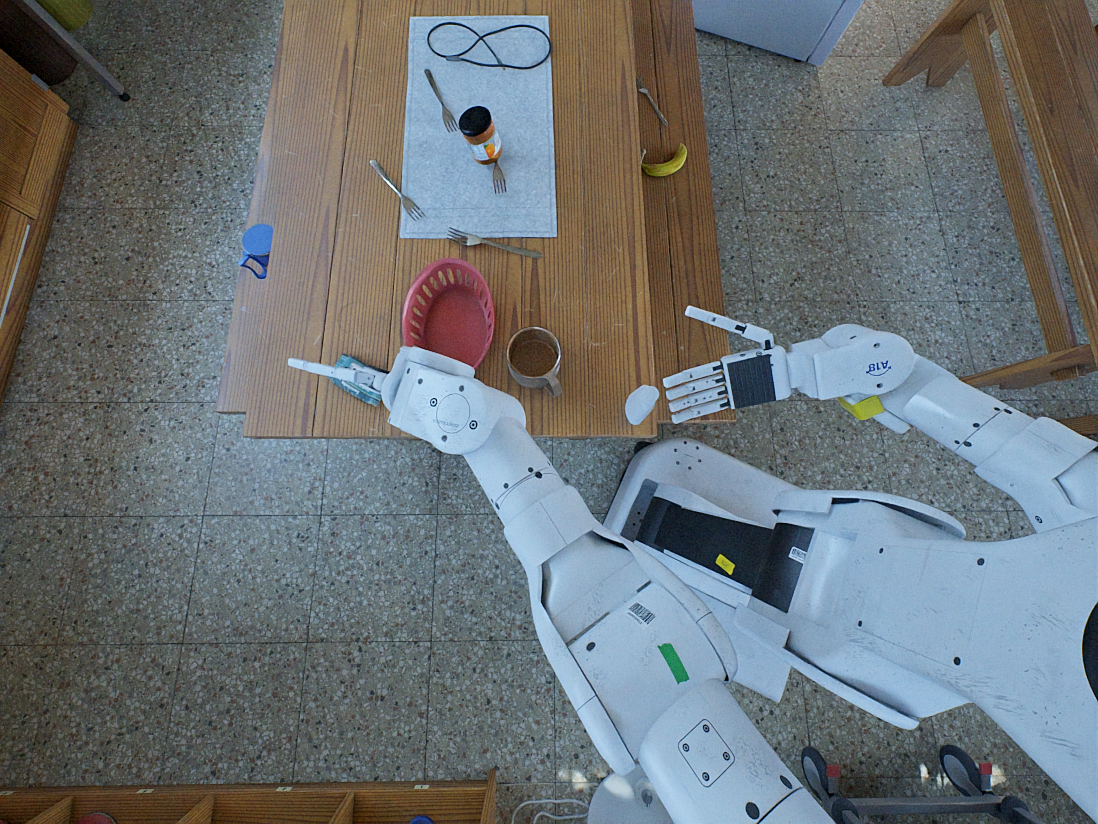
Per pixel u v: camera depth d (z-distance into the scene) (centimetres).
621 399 76.0
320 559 139.2
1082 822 126.3
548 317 79.3
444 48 92.1
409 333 72.9
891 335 50.8
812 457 148.6
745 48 187.3
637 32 131.1
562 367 77.2
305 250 81.6
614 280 81.1
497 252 82.0
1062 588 25.0
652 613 32.4
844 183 173.0
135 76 179.8
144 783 125.2
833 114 180.3
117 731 128.0
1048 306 133.8
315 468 145.6
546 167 85.9
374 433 74.1
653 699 29.1
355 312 79.0
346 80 90.3
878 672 39.2
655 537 94.4
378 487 144.5
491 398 41.9
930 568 34.6
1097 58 131.3
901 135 178.6
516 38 93.0
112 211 165.9
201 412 149.3
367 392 73.6
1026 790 127.8
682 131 123.4
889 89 183.6
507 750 128.2
